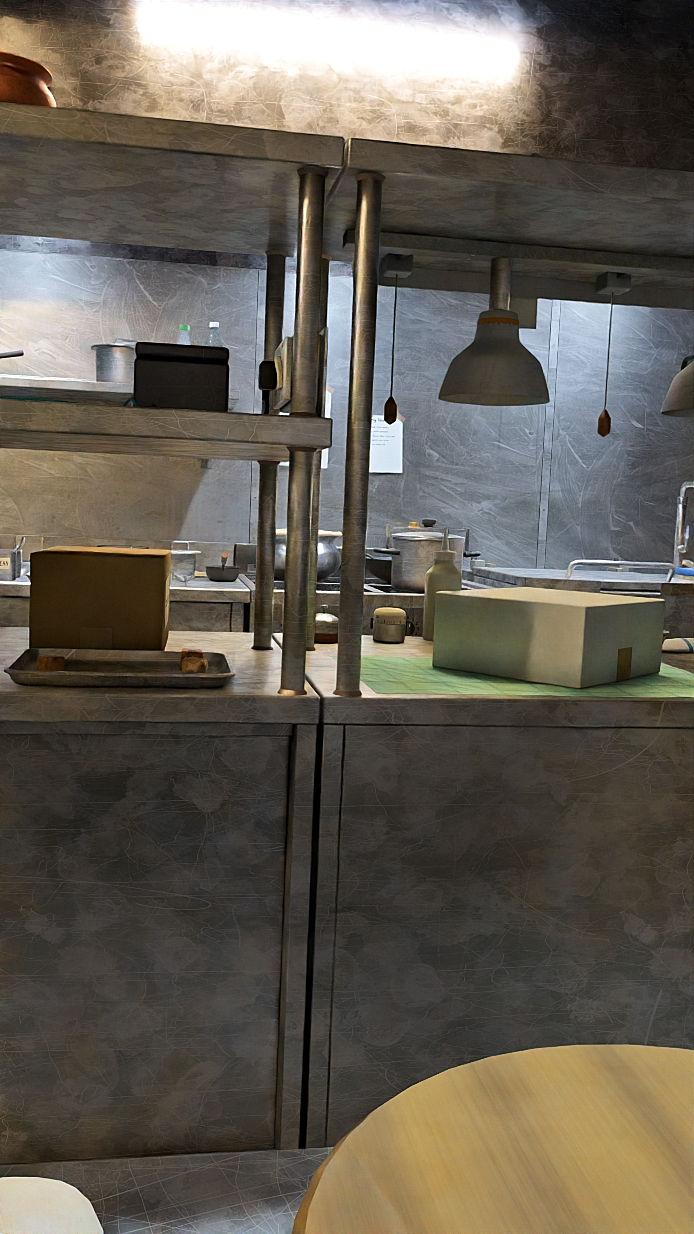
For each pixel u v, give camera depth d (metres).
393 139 2.980
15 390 3.563
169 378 1.573
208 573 3.440
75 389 3.468
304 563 1.382
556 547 4.140
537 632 1.567
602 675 1.577
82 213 1.588
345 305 3.917
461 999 1.476
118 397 3.650
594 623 1.541
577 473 4.124
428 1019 1.471
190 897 1.453
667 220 1.494
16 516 3.804
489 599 1.617
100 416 1.307
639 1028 1.524
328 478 3.970
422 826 1.441
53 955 1.431
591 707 1.459
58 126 1.266
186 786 1.437
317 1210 0.301
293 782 1.412
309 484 1.374
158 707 1.364
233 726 1.412
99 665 1.568
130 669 1.543
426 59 2.973
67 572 1.611
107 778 1.419
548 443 4.091
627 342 4.104
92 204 1.538
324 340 1.386
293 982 1.434
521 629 1.584
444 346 3.991
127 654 1.590
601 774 1.476
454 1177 0.319
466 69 2.993
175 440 1.344
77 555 1.611
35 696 1.338
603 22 3.042
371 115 2.964
